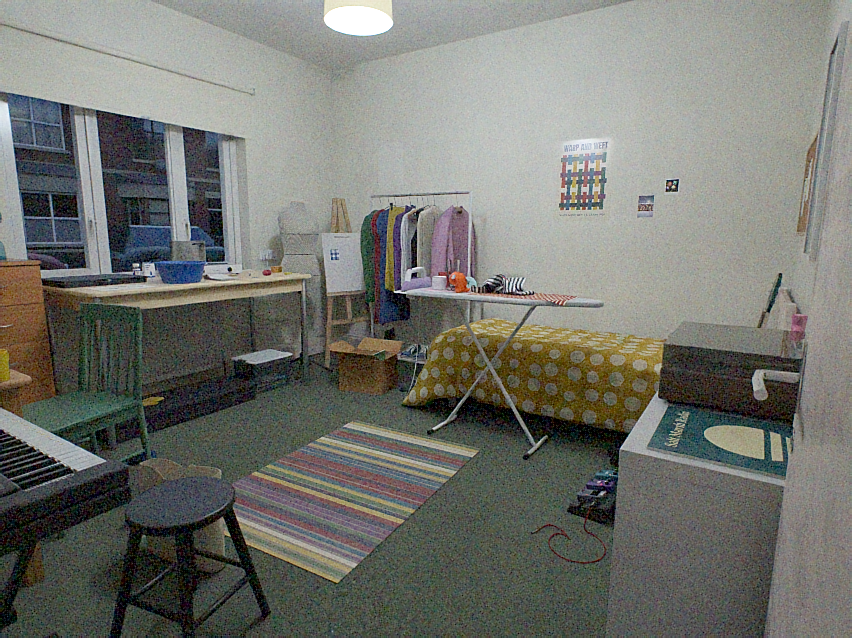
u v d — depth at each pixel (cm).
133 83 343.7
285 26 391.0
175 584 176.2
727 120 324.4
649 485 104.2
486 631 156.3
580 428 321.0
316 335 516.4
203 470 184.9
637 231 363.0
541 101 387.7
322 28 394.4
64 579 178.4
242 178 432.3
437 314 467.0
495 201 419.9
